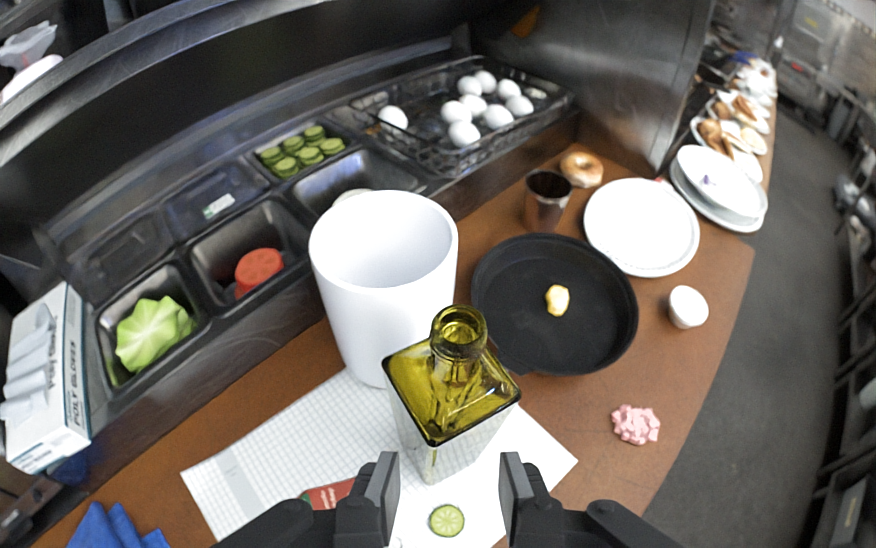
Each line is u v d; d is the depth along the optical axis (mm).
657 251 585
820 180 2600
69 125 225
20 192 235
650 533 77
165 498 332
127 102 282
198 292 429
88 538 253
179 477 353
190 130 530
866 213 1980
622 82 647
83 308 403
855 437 866
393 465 130
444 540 336
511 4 652
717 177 726
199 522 322
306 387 446
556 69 738
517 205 664
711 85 1006
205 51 300
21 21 138
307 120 699
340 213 391
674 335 493
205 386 407
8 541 199
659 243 597
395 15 509
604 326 502
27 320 323
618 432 403
